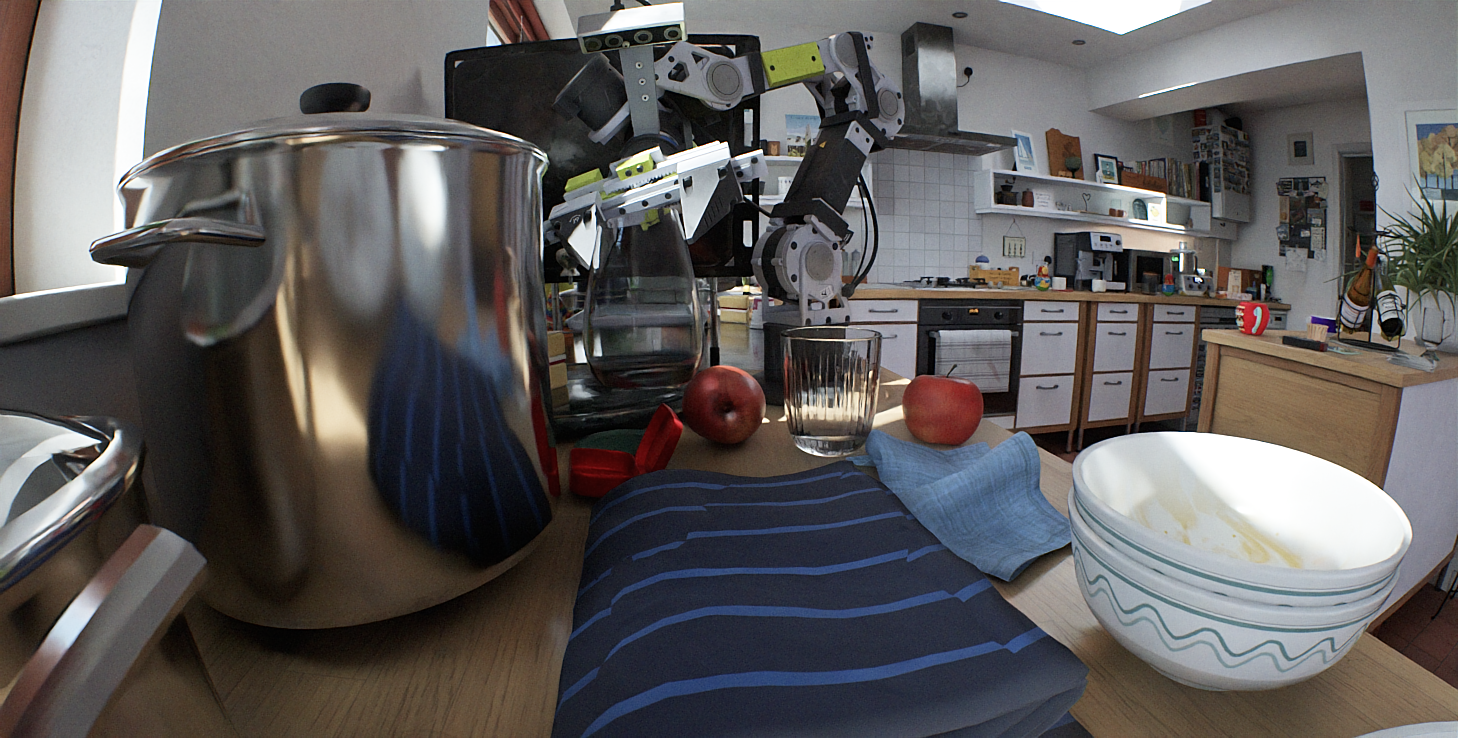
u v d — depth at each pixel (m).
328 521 0.188
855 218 3.306
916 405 0.479
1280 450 0.218
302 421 0.179
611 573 0.235
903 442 0.461
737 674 0.151
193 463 0.167
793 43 3.052
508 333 0.251
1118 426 3.589
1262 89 2.210
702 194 0.433
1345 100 2.435
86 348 0.197
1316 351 1.026
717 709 0.139
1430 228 1.066
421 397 0.210
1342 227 2.712
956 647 0.164
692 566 0.219
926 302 2.797
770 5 2.761
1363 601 0.113
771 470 0.442
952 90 2.991
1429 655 0.907
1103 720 0.170
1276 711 0.147
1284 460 0.215
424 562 0.215
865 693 0.147
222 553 0.175
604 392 0.597
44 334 0.156
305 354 0.177
